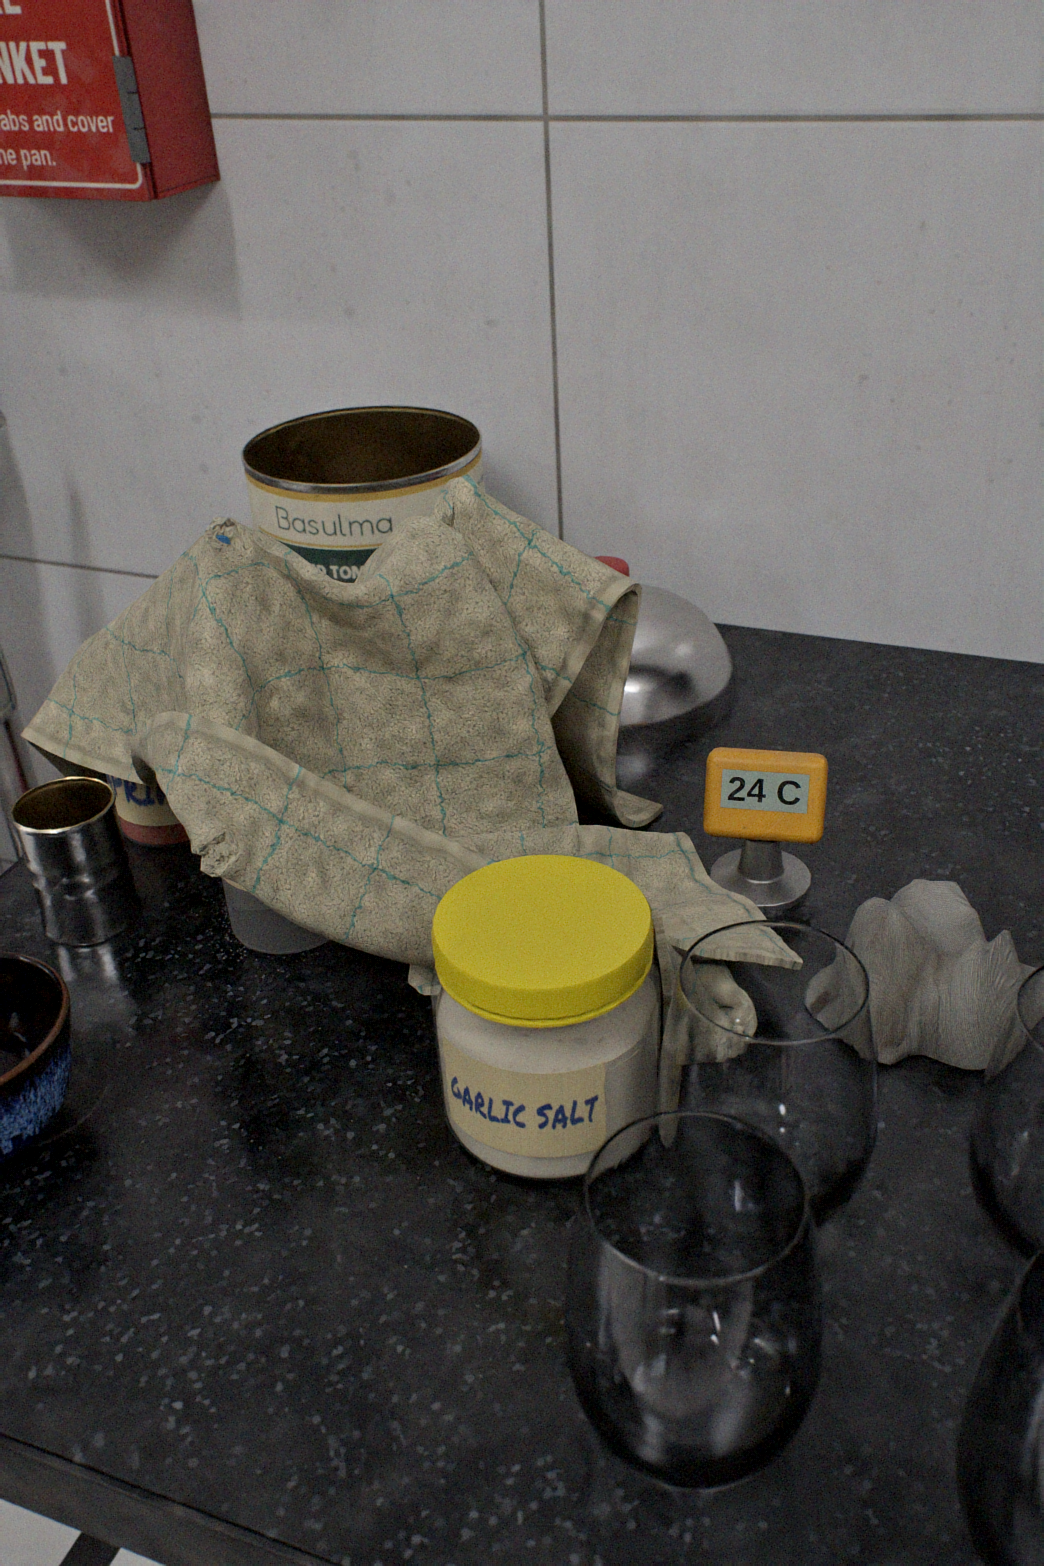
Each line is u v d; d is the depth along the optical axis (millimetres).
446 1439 490
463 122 904
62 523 1206
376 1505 472
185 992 698
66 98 906
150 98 905
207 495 1133
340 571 891
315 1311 537
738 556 988
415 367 1005
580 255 920
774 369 911
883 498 928
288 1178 593
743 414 934
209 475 1122
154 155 917
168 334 1068
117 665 724
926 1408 492
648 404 955
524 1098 555
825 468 932
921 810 803
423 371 1005
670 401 948
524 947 550
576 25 849
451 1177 589
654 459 974
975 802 807
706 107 846
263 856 607
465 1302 537
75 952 729
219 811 601
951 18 777
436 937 558
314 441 991
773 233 868
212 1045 665
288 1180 592
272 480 876
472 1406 500
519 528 661
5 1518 1137
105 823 712
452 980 549
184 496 1142
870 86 808
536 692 675
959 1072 627
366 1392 507
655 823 804
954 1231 555
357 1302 539
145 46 893
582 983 531
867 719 892
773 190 855
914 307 860
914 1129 600
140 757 677
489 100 891
